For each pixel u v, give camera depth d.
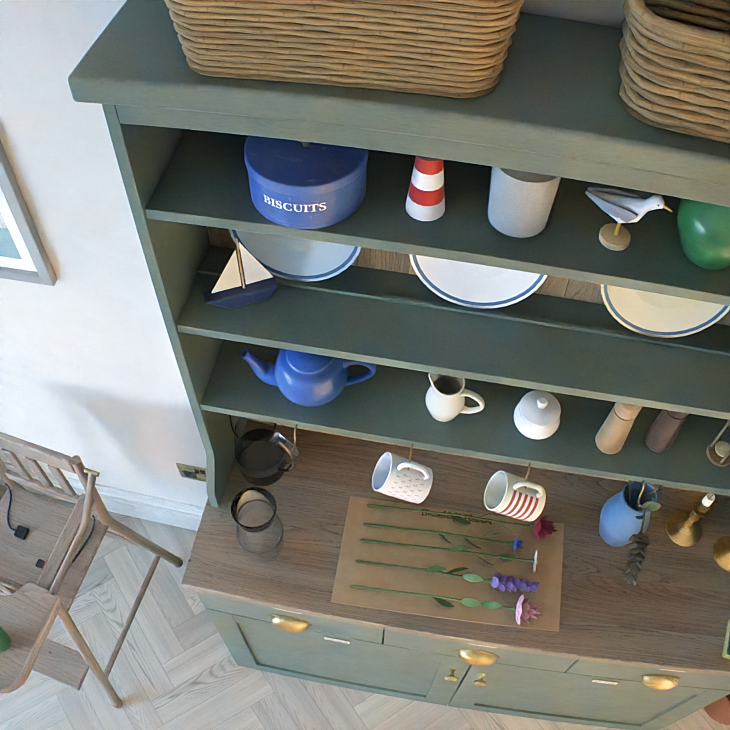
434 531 1.766
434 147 0.926
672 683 1.677
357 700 2.383
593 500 1.819
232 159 1.180
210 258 1.431
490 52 0.797
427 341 1.319
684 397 1.251
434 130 0.856
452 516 1.782
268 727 2.330
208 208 1.117
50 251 1.624
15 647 1.760
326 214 1.073
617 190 1.035
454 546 1.735
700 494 1.821
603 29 0.947
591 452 1.480
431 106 0.842
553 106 0.845
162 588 2.601
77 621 2.523
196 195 1.134
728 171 0.809
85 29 1.146
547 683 1.912
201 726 2.327
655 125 0.823
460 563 1.731
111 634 2.500
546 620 1.648
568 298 1.375
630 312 1.309
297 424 1.532
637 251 1.069
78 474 1.950
